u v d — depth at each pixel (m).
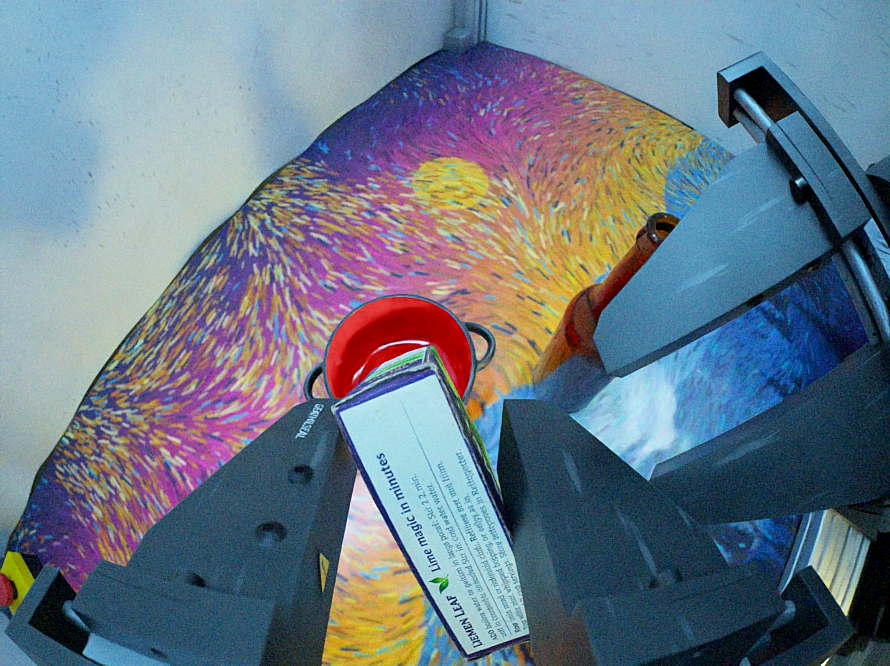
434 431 0.096
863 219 0.062
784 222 0.080
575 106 0.582
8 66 0.140
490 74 0.616
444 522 0.097
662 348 0.097
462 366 0.385
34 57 0.159
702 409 0.383
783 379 0.394
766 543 0.317
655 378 0.398
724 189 0.089
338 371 0.364
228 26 0.317
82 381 0.377
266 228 0.477
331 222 0.478
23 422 0.299
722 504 0.081
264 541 0.066
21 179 0.210
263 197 0.499
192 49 0.302
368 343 0.401
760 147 0.084
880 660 0.666
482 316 0.427
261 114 0.438
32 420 0.311
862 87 0.296
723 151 0.560
